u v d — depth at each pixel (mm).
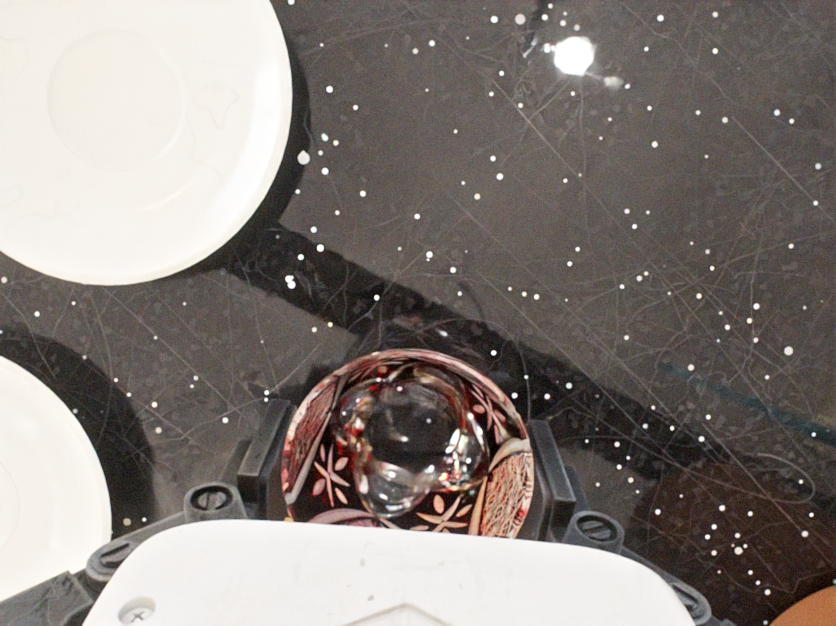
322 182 210
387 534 116
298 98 207
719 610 222
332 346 215
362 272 212
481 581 107
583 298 212
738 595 221
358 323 214
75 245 200
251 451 158
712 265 210
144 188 203
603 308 212
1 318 216
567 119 206
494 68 205
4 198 199
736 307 212
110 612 97
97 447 219
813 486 217
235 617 96
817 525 218
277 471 163
